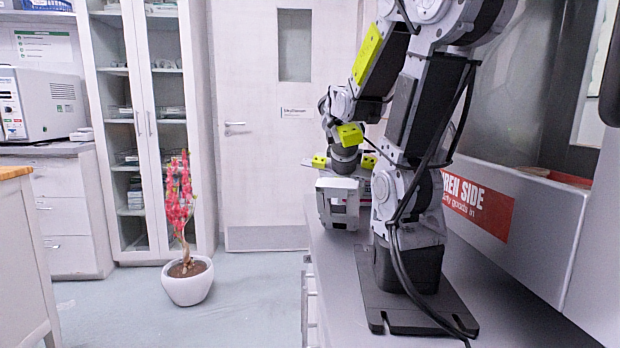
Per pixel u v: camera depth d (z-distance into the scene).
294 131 2.235
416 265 0.401
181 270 1.788
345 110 0.512
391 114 0.391
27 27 2.113
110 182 1.991
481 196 0.433
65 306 1.763
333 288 0.439
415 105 0.358
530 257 0.347
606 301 0.265
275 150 2.256
